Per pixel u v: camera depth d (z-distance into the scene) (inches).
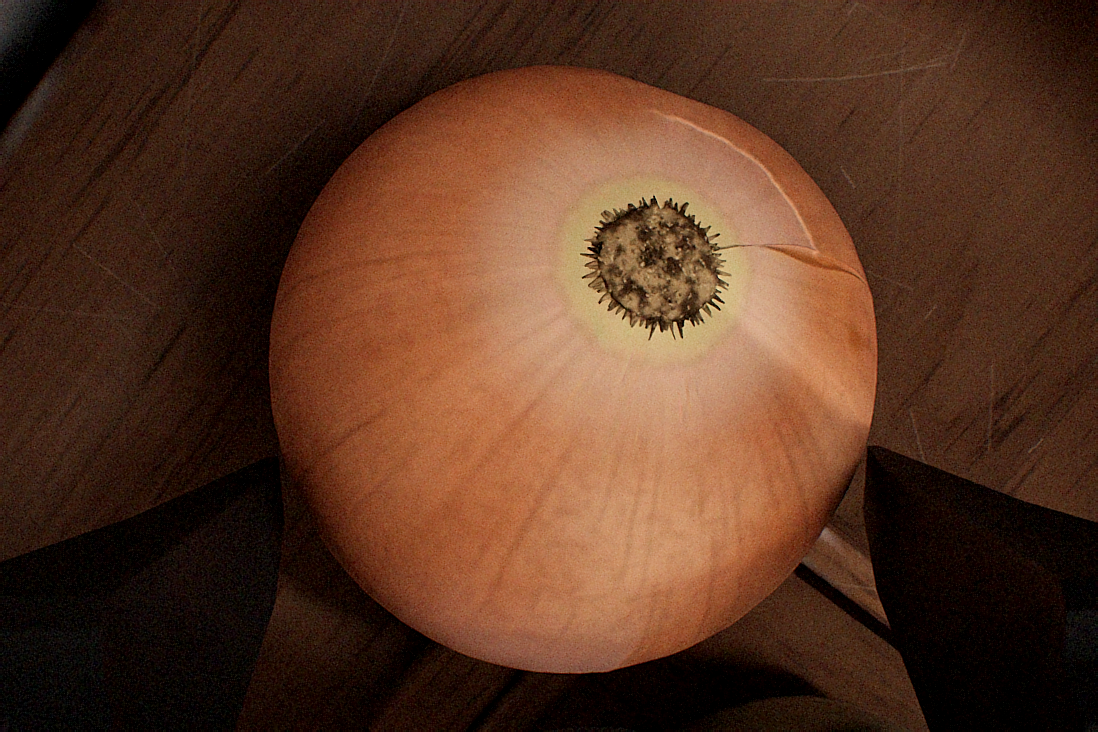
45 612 8.23
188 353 12.91
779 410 10.12
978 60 12.50
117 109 12.46
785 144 12.63
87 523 13.21
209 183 12.61
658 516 10.00
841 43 12.46
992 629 9.18
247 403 13.01
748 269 9.97
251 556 10.45
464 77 12.47
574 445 9.82
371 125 12.54
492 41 12.41
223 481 10.60
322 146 12.56
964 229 12.80
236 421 13.04
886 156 12.66
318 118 12.51
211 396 12.99
